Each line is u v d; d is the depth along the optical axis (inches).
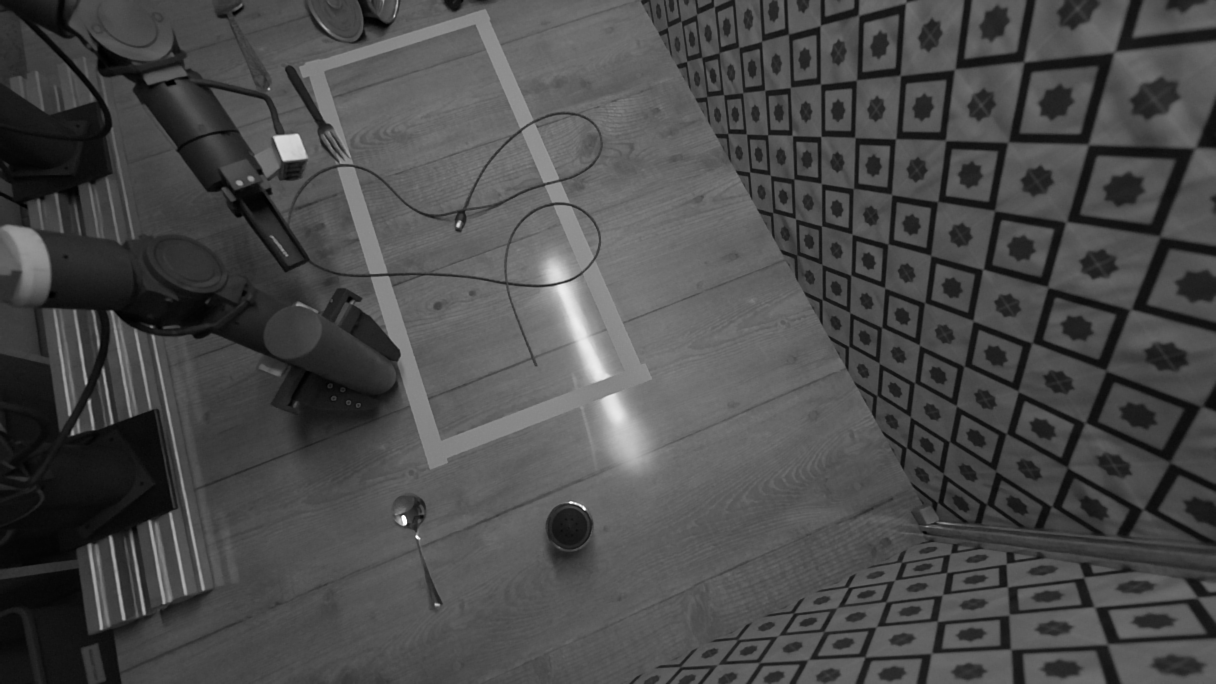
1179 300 11.18
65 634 41.42
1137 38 10.20
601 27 30.03
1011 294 14.93
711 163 27.63
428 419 23.88
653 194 27.11
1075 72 11.39
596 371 24.54
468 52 29.49
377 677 21.07
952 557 19.66
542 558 22.31
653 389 24.32
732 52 23.59
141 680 20.99
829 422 23.96
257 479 23.12
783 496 23.06
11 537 40.73
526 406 24.07
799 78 19.98
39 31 16.97
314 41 29.64
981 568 17.75
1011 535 17.65
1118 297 12.30
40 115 23.75
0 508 16.36
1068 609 13.40
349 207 26.80
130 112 28.28
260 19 30.04
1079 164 12.00
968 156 14.56
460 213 26.20
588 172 27.44
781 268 26.02
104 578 20.52
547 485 23.13
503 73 29.11
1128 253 11.75
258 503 22.85
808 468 23.39
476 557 22.31
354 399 21.58
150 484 21.11
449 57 29.39
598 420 23.92
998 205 14.27
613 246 26.29
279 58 29.30
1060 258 13.23
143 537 20.94
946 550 20.56
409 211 26.76
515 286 25.68
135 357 22.94
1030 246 13.85
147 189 27.01
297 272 25.81
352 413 23.94
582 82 28.98
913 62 15.07
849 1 16.38
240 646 21.34
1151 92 10.31
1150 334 11.96
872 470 23.39
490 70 29.17
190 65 29.14
